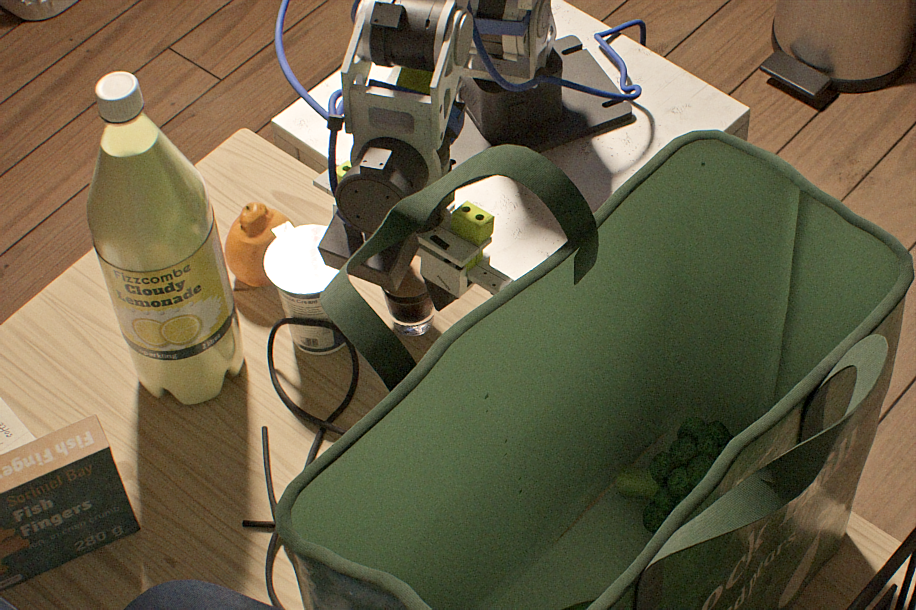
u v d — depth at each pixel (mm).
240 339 1469
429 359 1072
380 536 1153
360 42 1288
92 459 1298
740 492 942
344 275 1091
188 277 1344
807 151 2709
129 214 1284
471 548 1293
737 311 1343
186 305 1365
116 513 1361
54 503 1311
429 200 1172
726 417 1449
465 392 1149
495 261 1578
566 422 1316
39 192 2636
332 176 1299
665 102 1706
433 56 1278
